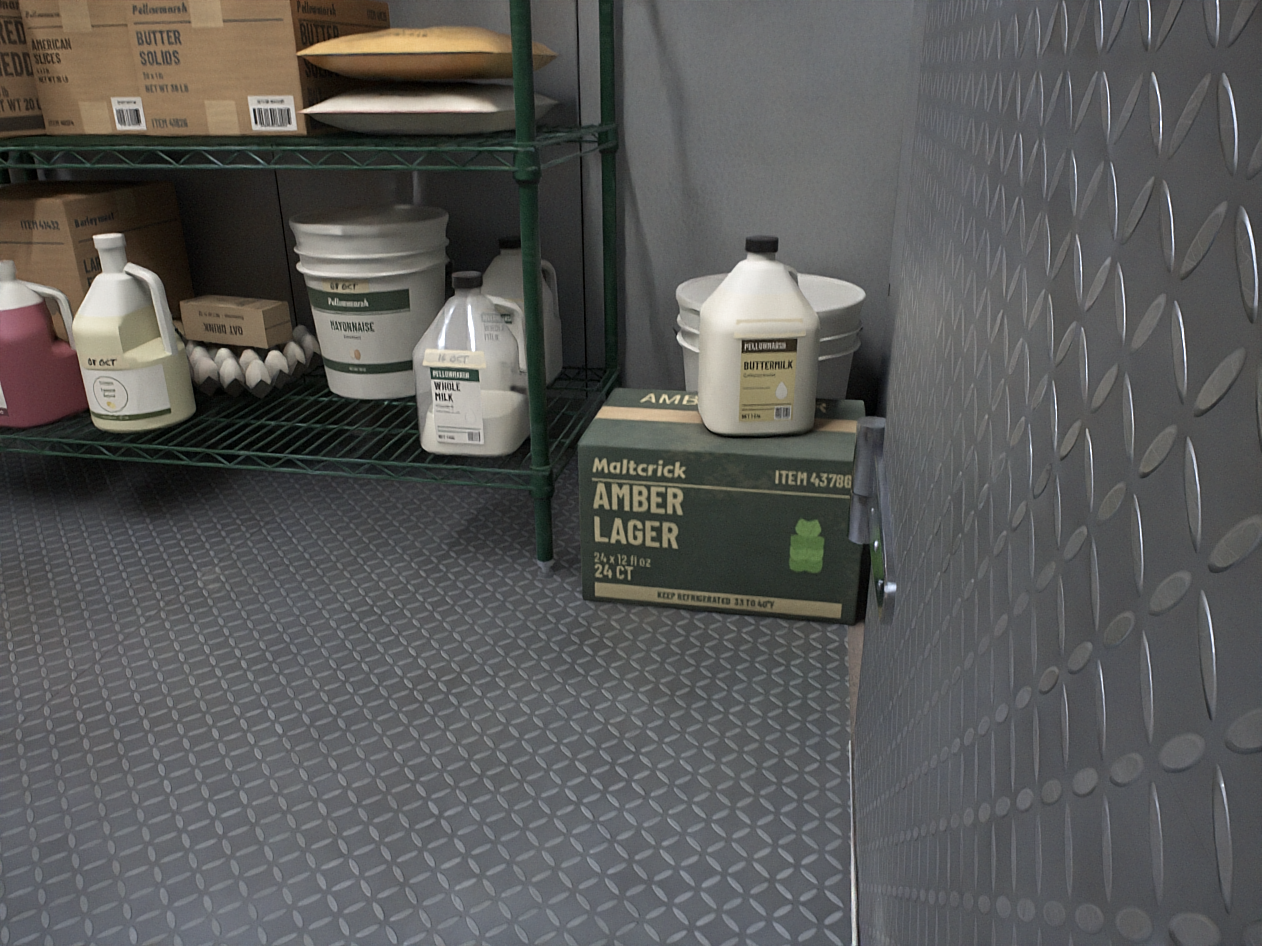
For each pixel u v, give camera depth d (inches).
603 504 51.76
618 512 51.76
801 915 34.02
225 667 48.52
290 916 34.10
